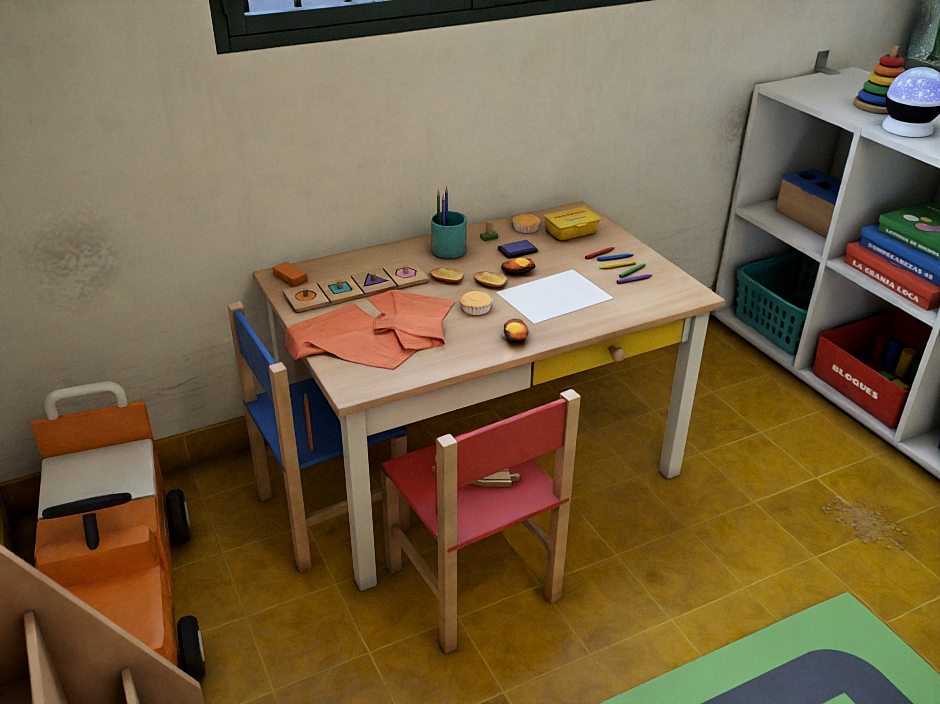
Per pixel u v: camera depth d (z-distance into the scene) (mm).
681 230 2682
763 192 2686
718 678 1784
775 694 1755
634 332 1907
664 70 2356
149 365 2123
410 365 1769
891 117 2174
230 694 1755
